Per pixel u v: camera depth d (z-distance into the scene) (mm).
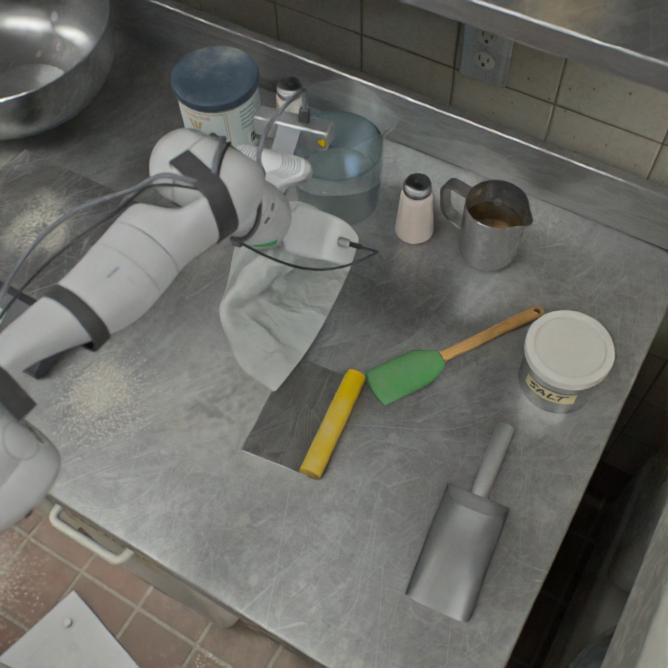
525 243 1207
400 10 1140
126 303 681
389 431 1055
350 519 995
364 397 1081
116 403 1086
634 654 817
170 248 702
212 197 705
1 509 615
